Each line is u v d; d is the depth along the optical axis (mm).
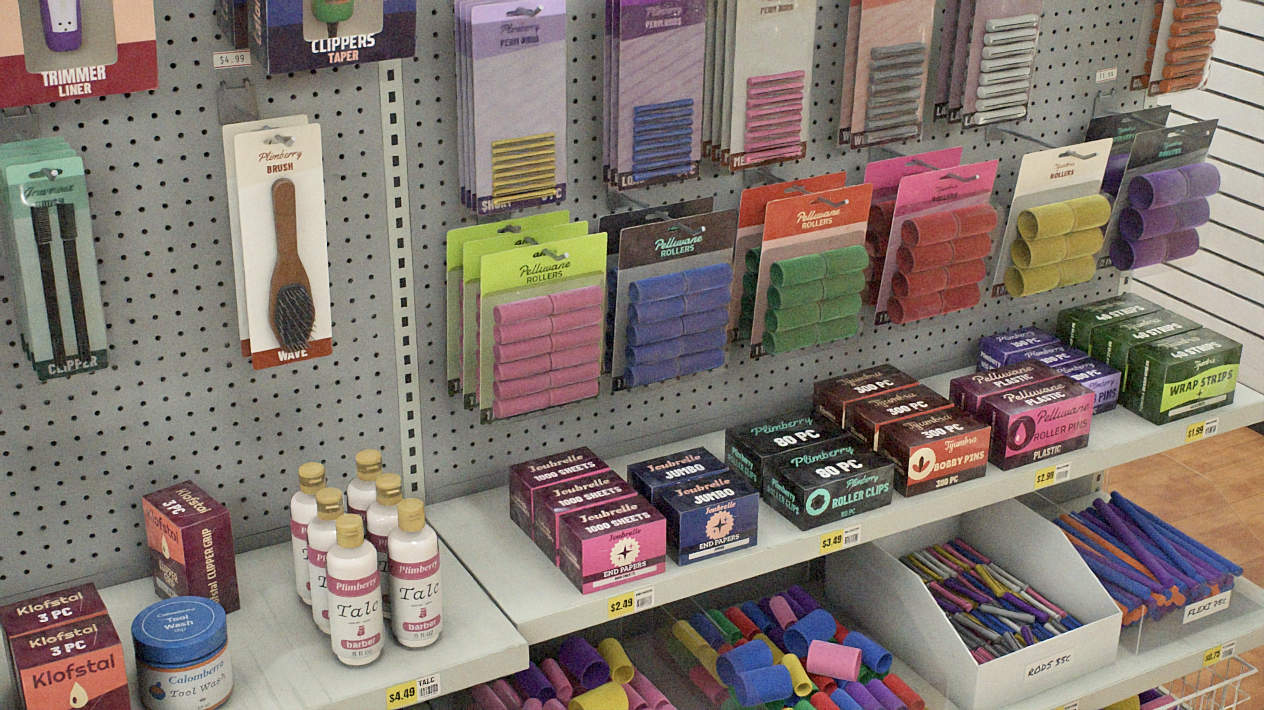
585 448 2089
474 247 1889
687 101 1892
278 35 1554
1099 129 2376
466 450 2106
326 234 1899
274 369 1930
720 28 1938
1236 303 3945
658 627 2385
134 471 1890
